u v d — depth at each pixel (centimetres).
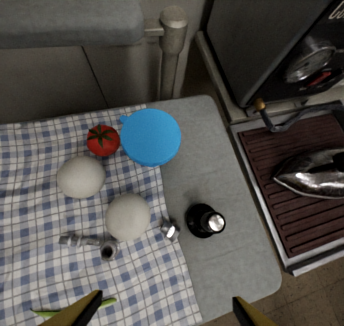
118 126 33.1
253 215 30.9
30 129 30.8
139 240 27.3
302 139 39.3
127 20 23.4
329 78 32.8
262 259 28.8
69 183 23.2
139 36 26.0
